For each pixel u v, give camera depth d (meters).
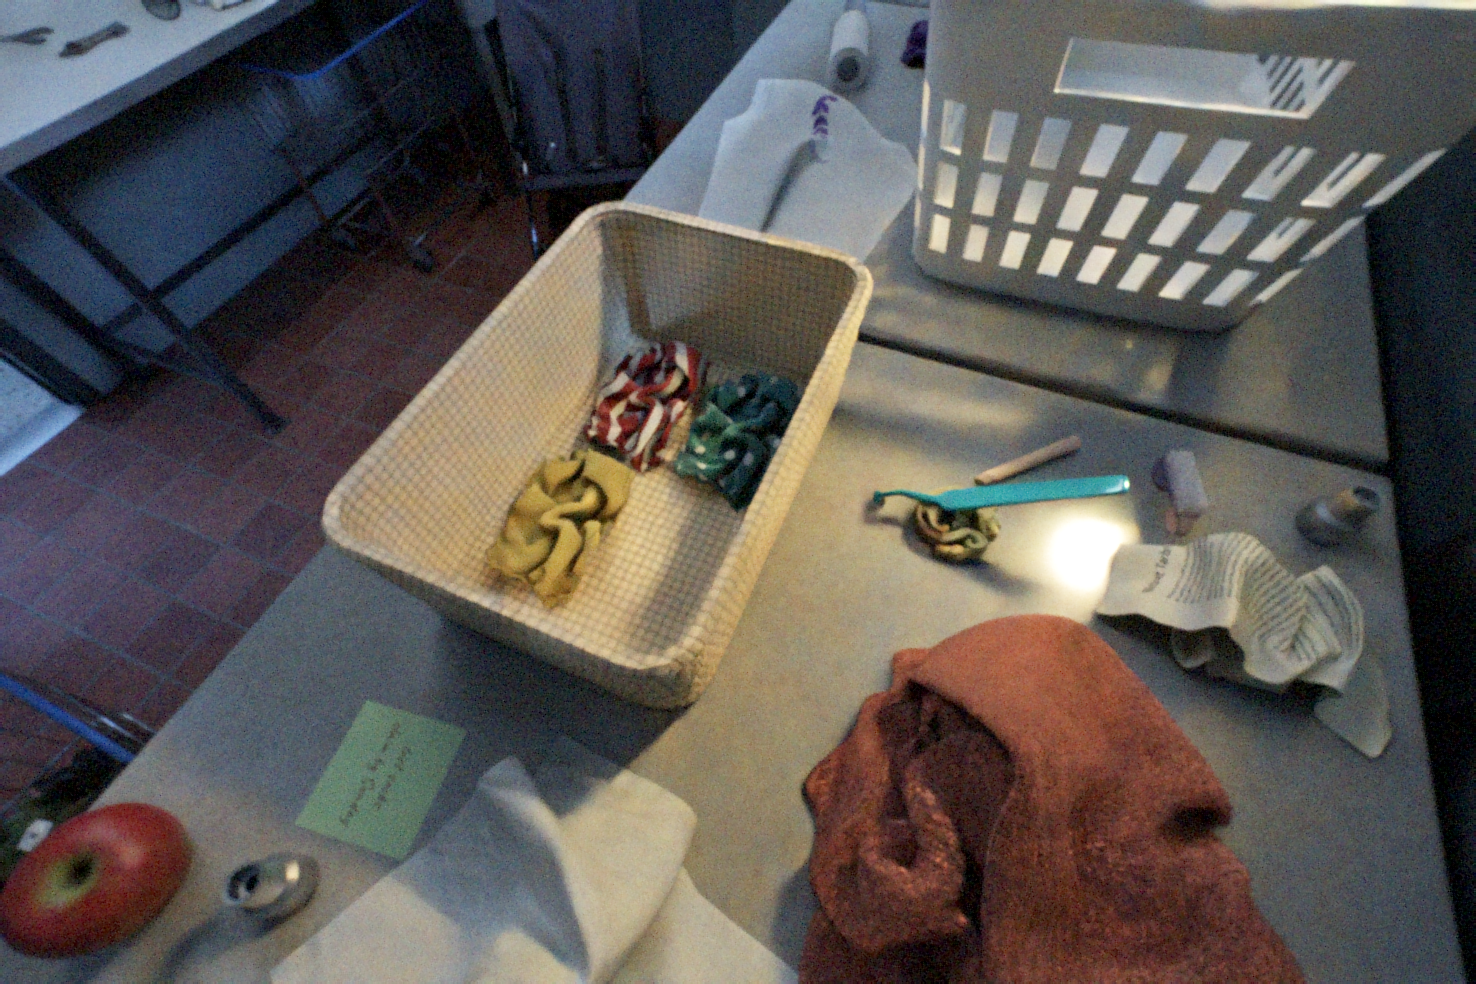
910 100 0.840
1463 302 0.705
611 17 1.926
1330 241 0.505
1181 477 0.474
